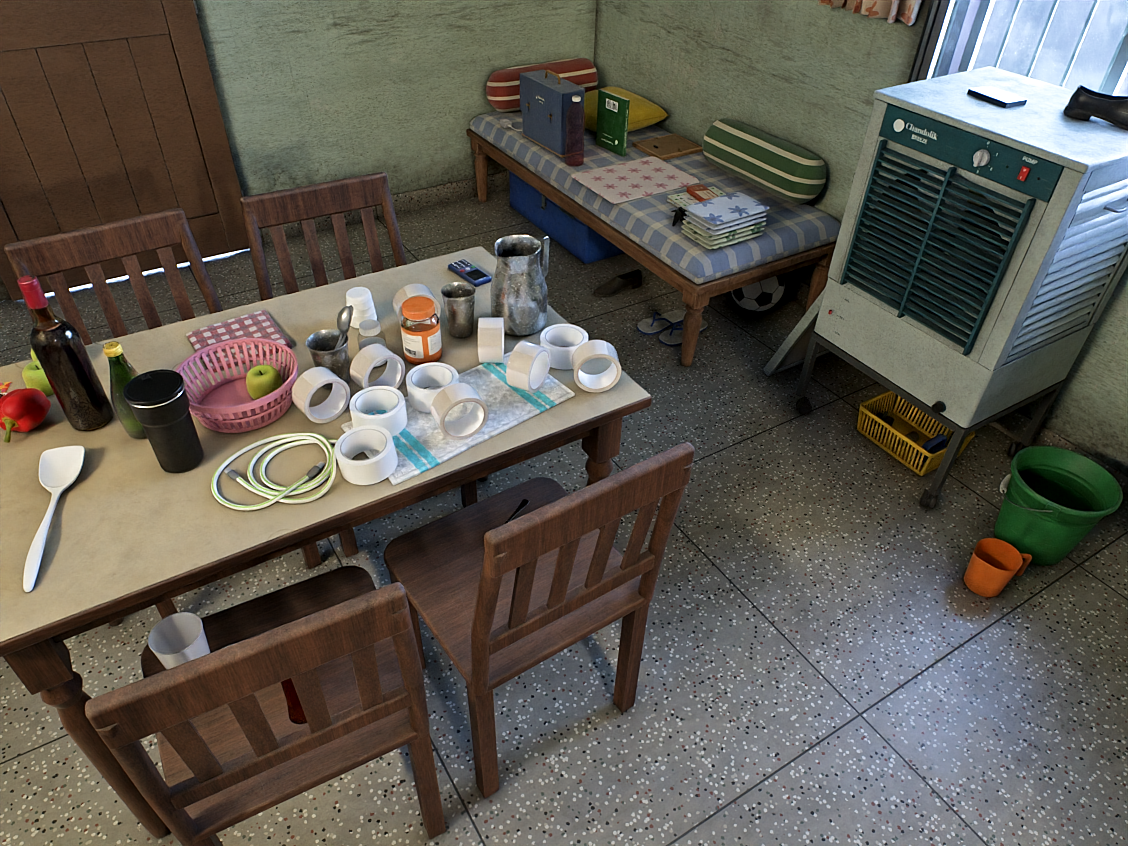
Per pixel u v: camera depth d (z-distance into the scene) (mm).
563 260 3564
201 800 1238
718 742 1796
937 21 2443
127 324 3082
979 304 1985
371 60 3429
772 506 2384
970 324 2045
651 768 1746
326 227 3741
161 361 1617
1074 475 2233
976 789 1725
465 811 1665
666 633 2022
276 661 973
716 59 3272
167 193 3260
